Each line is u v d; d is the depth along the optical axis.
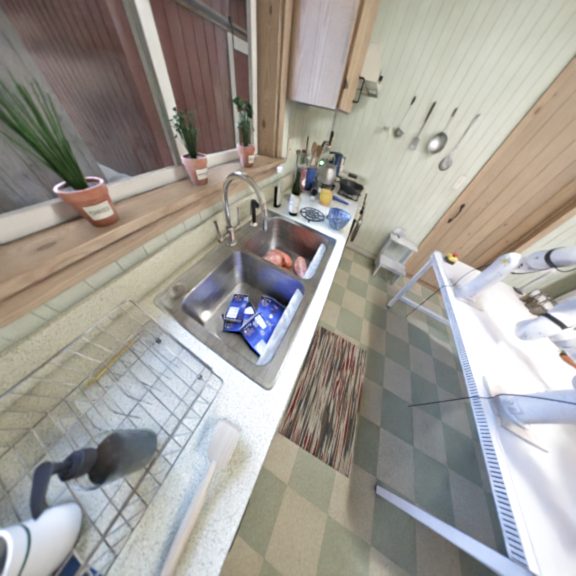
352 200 1.384
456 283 0.975
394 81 1.257
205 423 0.339
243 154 0.682
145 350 0.393
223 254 0.675
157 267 0.510
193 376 0.392
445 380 1.421
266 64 0.650
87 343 0.390
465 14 0.918
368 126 1.530
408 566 0.739
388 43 1.145
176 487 0.272
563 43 0.815
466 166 1.350
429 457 1.046
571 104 0.942
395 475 0.969
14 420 0.279
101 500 0.244
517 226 1.443
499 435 0.498
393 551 0.768
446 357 1.578
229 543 0.242
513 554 0.354
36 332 0.299
